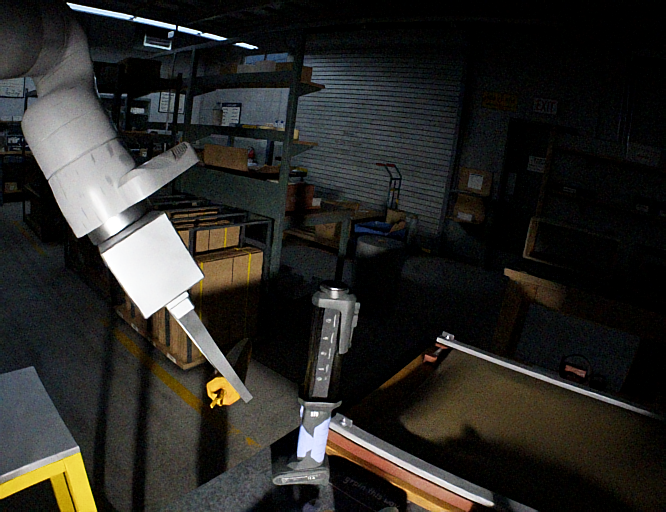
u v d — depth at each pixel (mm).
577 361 933
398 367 996
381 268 3302
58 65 265
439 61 5272
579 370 906
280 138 2515
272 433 1848
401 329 3218
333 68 6348
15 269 3123
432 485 557
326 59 6405
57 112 237
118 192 269
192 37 7953
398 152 5881
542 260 2171
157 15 7109
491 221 5245
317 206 2977
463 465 598
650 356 2209
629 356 3009
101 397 1832
